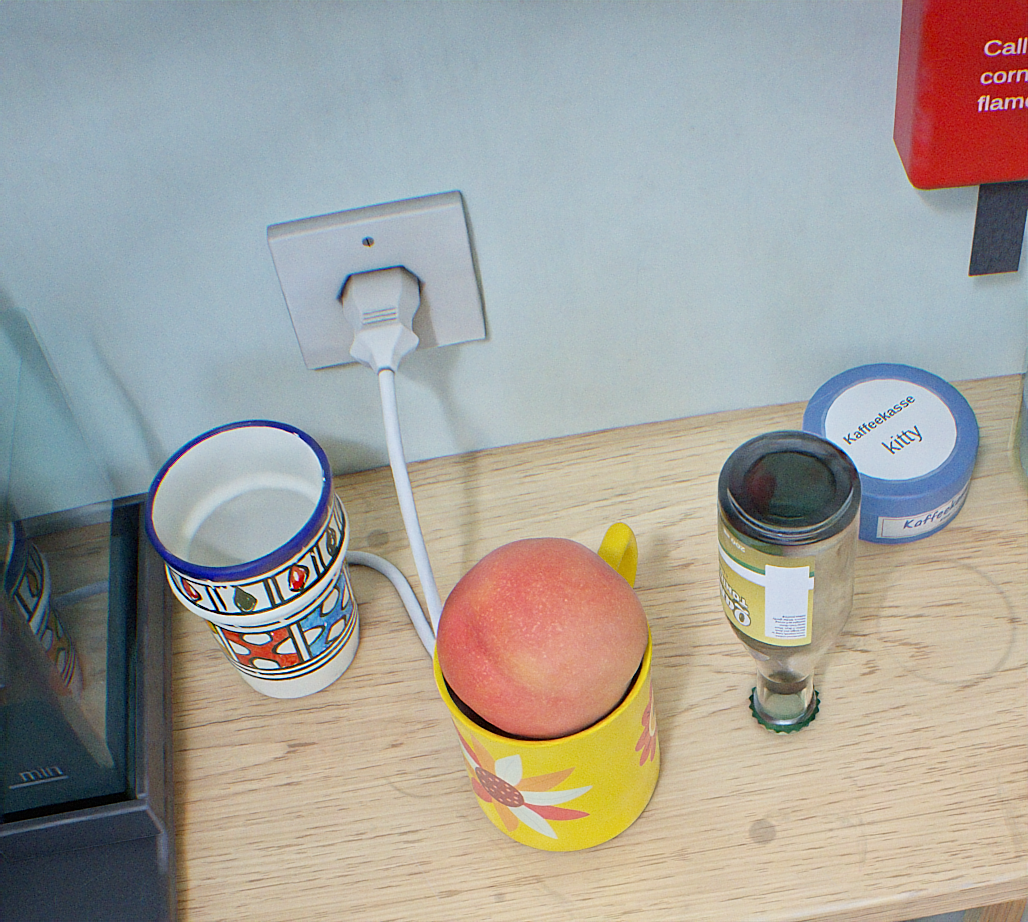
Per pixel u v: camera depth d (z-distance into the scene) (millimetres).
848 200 726
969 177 669
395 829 742
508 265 728
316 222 677
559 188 692
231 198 660
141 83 596
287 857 737
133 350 726
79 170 626
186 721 770
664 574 798
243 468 723
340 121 636
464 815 744
